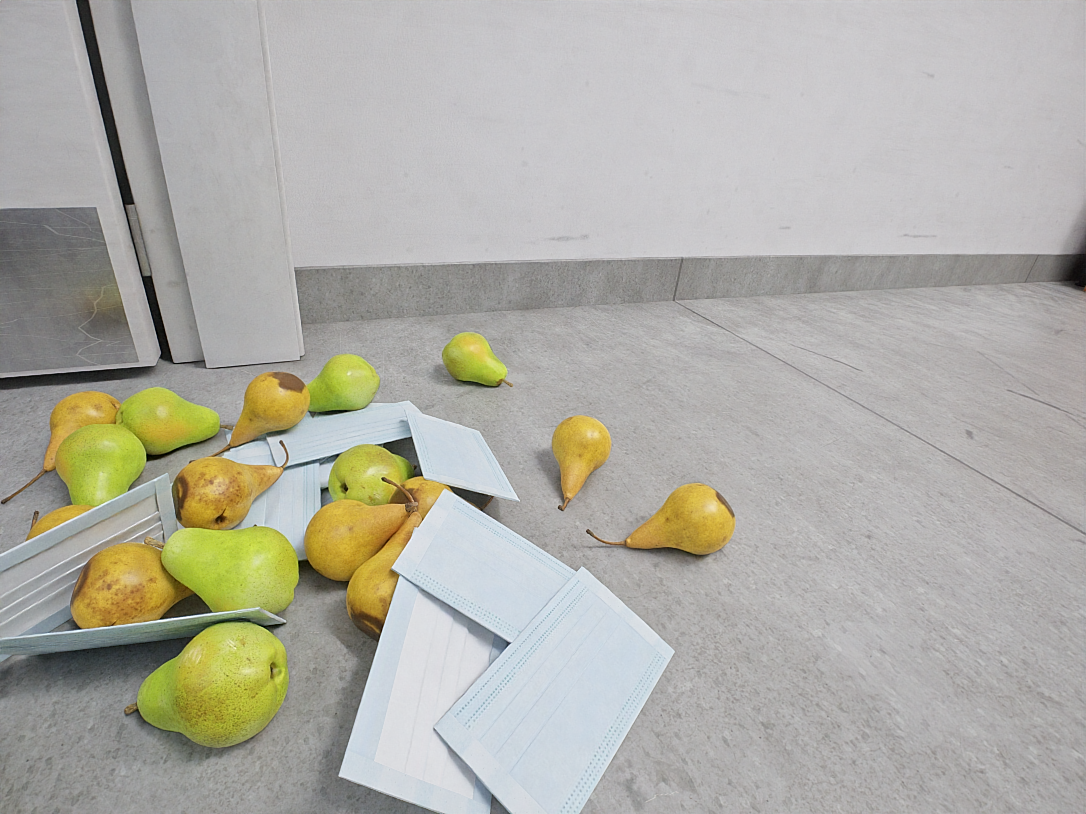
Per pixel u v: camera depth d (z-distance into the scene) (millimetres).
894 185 1337
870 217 1358
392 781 290
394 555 404
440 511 439
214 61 605
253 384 579
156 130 615
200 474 446
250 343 775
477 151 920
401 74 821
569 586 432
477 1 811
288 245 744
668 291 1217
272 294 755
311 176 843
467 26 823
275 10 724
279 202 703
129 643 375
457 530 433
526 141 944
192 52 593
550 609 410
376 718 307
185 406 585
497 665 365
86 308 657
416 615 372
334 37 766
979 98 1306
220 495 445
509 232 1014
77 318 659
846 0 1040
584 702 366
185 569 380
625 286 1166
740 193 1170
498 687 354
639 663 404
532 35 864
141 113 623
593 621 416
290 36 745
